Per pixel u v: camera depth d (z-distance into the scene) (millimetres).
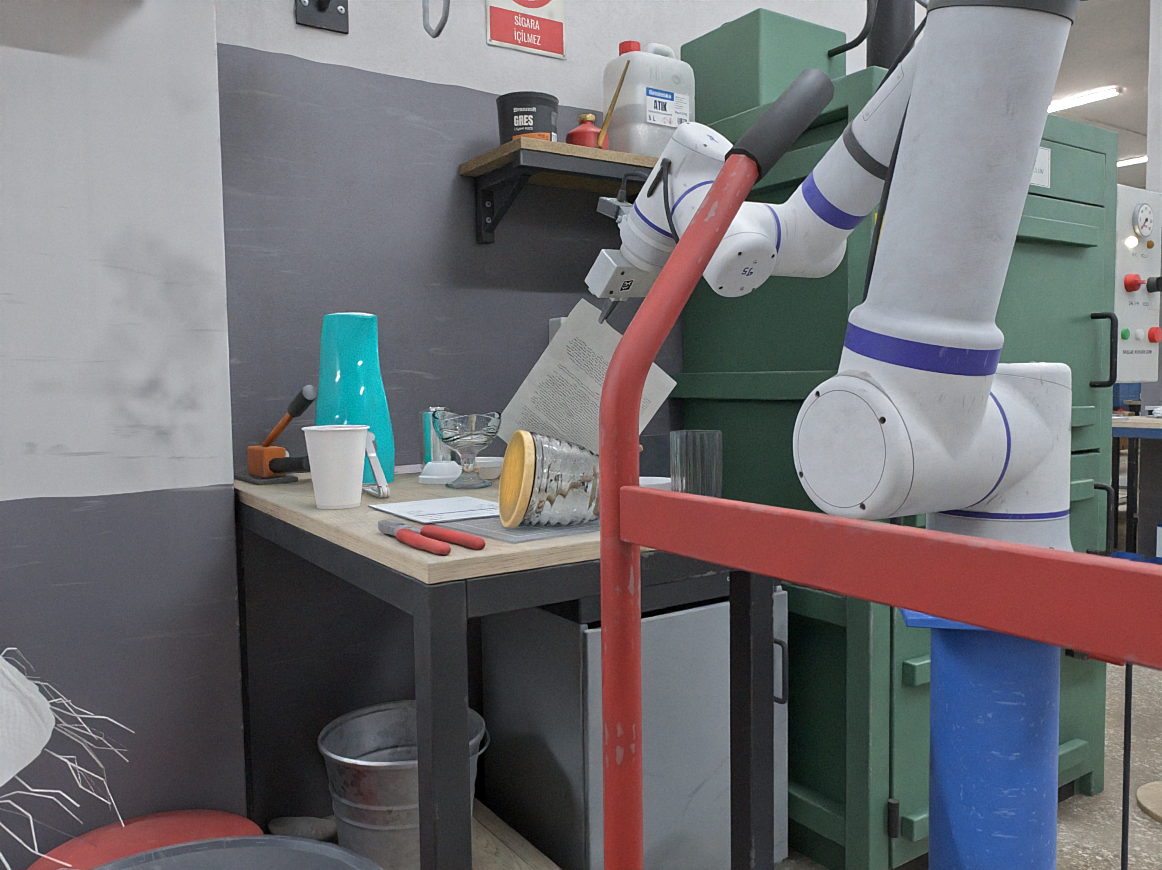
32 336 1290
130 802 1389
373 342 1510
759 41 1939
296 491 1428
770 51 1954
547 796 1705
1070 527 2110
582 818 1607
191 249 1402
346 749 1602
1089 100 7419
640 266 1377
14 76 1265
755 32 1946
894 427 903
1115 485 5316
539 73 1985
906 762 1802
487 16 1906
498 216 1853
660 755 1675
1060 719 2123
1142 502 3984
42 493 1306
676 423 2246
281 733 1733
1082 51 6390
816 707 1932
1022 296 1958
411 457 1857
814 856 1957
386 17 1786
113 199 1340
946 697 1089
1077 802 2208
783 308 1957
